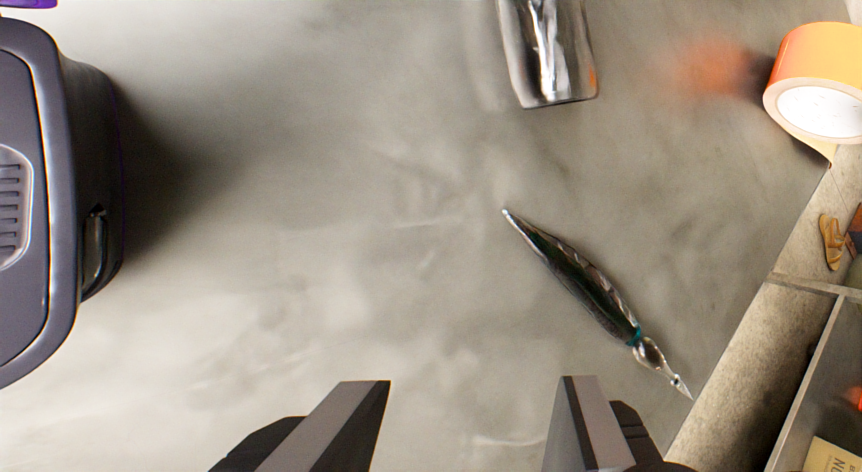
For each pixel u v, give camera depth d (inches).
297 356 6.26
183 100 5.59
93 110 4.49
